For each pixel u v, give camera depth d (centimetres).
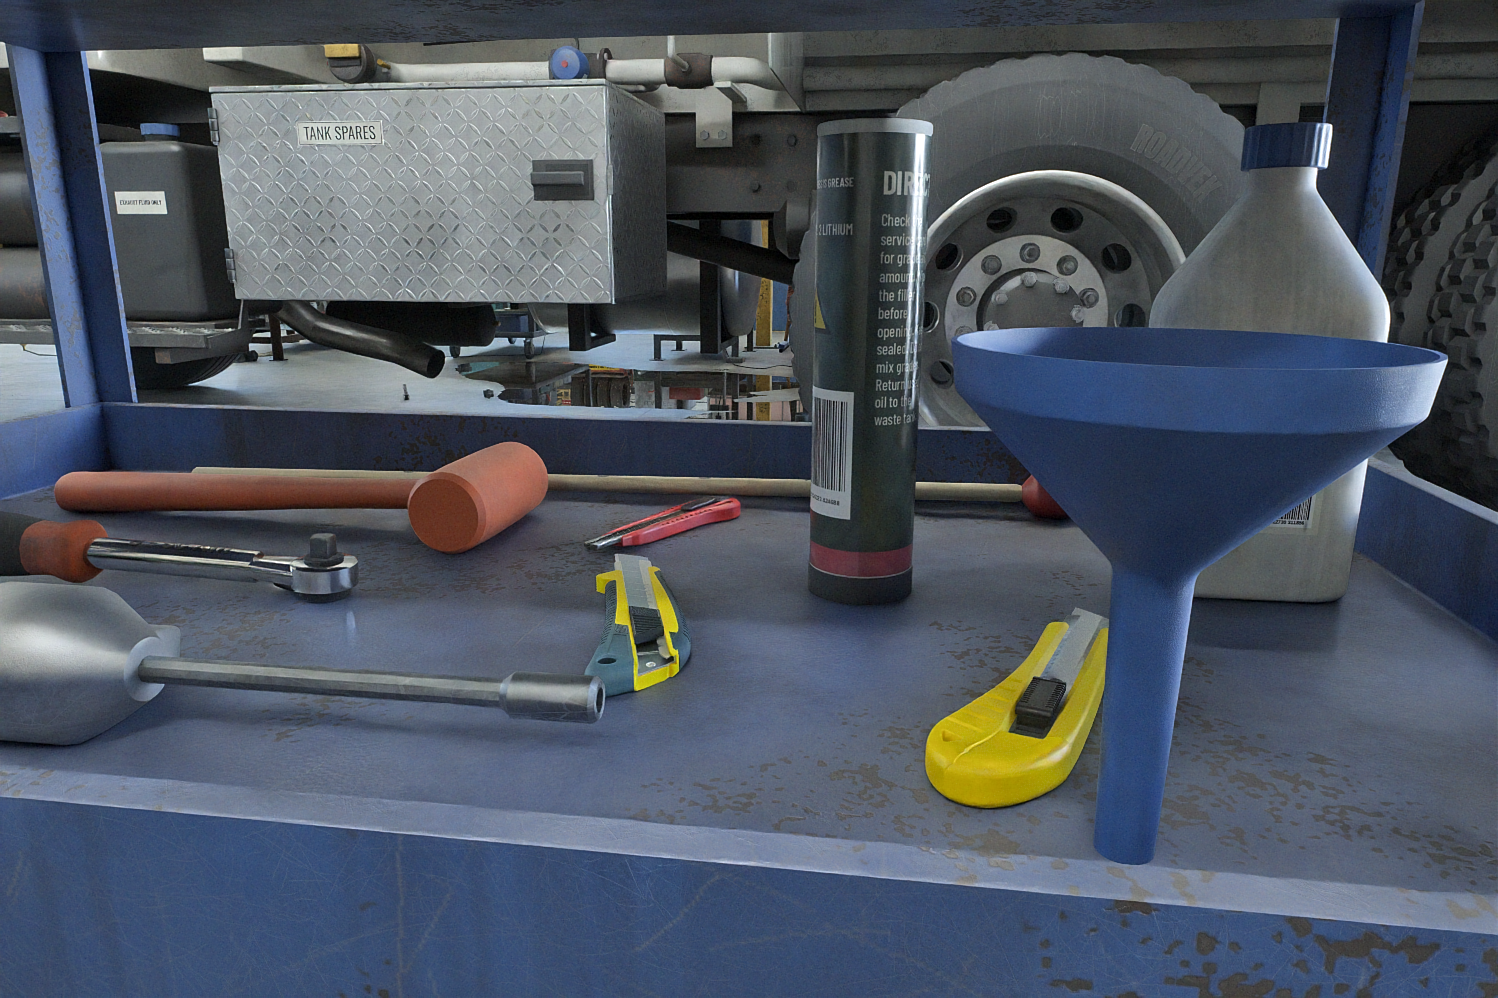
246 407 79.4
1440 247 220.4
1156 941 19.9
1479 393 197.5
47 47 73.5
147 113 343.7
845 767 35.4
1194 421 21.8
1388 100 62.3
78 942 24.1
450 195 218.9
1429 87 248.6
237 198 226.2
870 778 34.7
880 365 48.4
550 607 51.1
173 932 23.6
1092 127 193.3
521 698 33.7
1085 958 20.2
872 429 49.1
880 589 51.2
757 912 21.1
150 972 24.0
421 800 33.2
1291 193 48.5
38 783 23.7
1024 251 224.6
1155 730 28.7
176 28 67.0
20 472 73.5
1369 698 41.1
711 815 32.4
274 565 51.6
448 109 214.4
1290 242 48.3
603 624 48.8
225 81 288.5
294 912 22.9
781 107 272.1
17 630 34.5
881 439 49.3
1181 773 35.1
